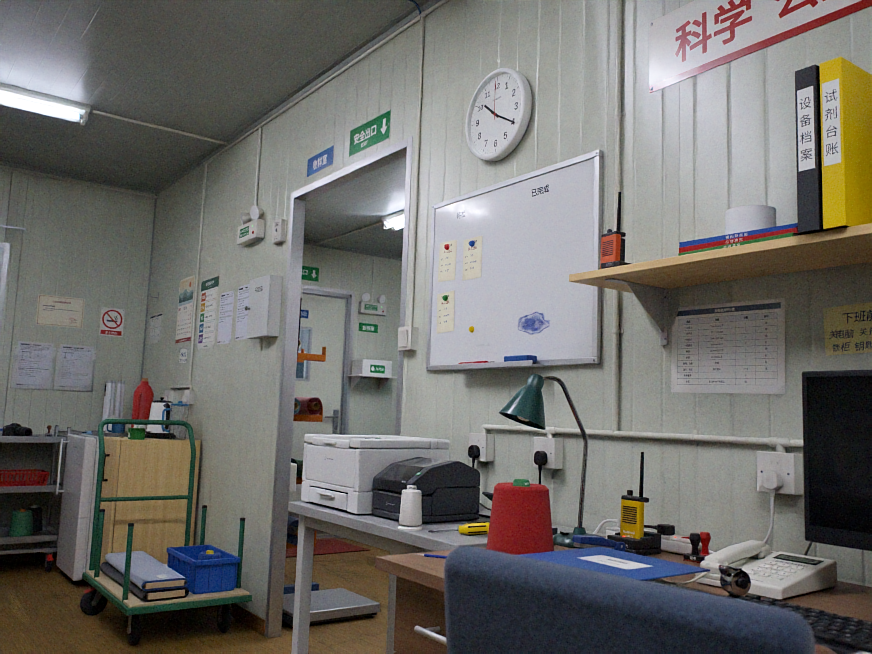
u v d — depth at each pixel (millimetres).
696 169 1932
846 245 1434
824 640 1039
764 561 1493
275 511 3655
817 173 1408
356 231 6036
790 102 1744
